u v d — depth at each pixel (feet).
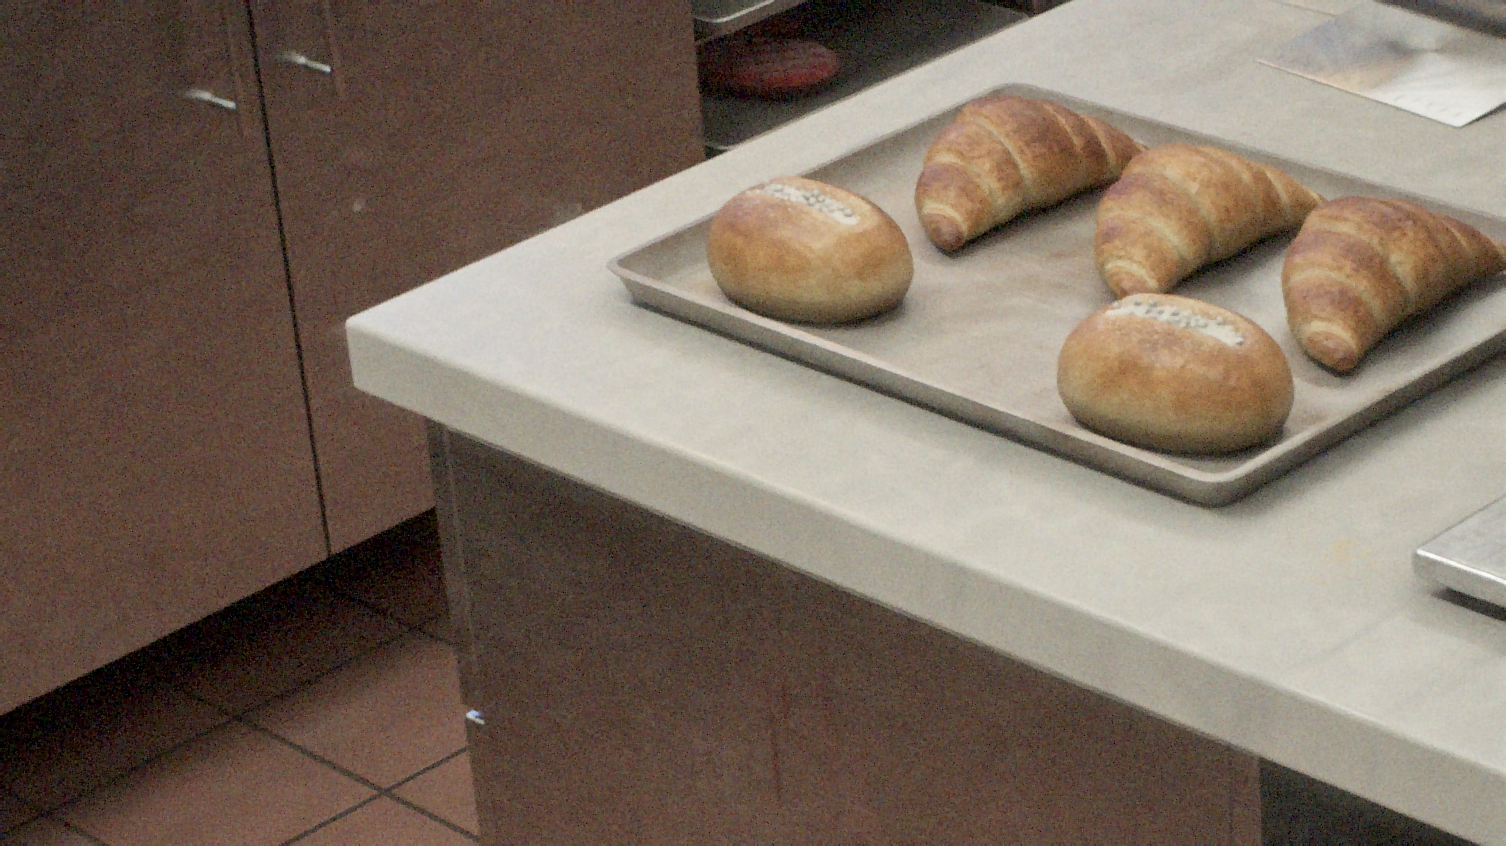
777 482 6.051
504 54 11.212
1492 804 5.214
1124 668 5.628
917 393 6.224
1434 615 5.543
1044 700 5.883
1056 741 5.900
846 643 6.168
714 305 6.469
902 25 12.907
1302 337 6.239
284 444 11.069
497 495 6.691
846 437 6.165
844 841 6.368
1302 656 5.473
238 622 12.095
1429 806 5.299
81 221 10.377
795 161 7.138
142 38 10.344
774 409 6.270
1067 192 6.801
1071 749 5.882
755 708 6.402
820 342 6.315
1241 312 6.433
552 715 6.826
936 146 6.812
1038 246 6.721
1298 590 5.635
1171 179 6.538
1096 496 5.930
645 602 6.506
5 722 11.674
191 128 10.535
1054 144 6.756
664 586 6.451
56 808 11.235
